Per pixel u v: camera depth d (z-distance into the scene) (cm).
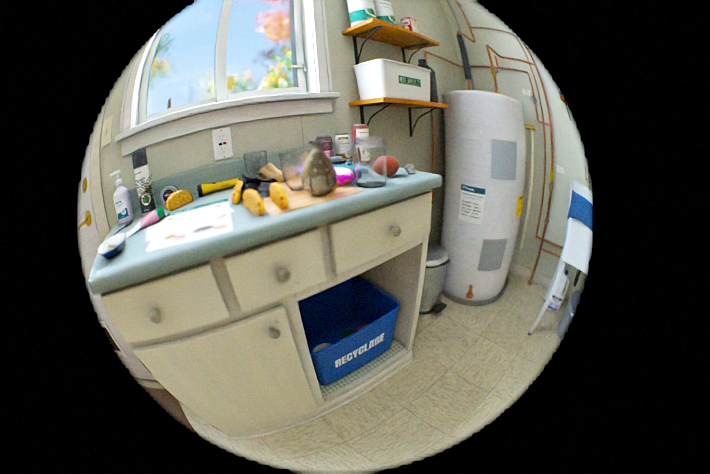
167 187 62.8
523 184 107.3
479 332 109.8
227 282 46.5
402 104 98.1
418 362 101.7
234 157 83.3
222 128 77.3
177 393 40.5
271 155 89.1
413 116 126.4
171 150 69.1
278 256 49.5
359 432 67.7
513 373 71.4
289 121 90.9
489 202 110.6
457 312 129.7
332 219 52.2
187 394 42.6
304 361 64.9
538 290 123.2
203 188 70.5
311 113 93.5
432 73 103.0
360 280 114.1
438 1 115.1
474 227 119.9
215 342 45.6
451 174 126.9
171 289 38.0
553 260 115.0
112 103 44.0
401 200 66.7
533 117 106.4
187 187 74.6
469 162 111.9
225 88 79.6
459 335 112.3
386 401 82.9
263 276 48.7
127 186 61.4
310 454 54.9
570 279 95.9
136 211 64.3
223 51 72.9
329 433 68.2
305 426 72.1
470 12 99.0
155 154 65.8
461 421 58.2
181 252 36.6
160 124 62.9
